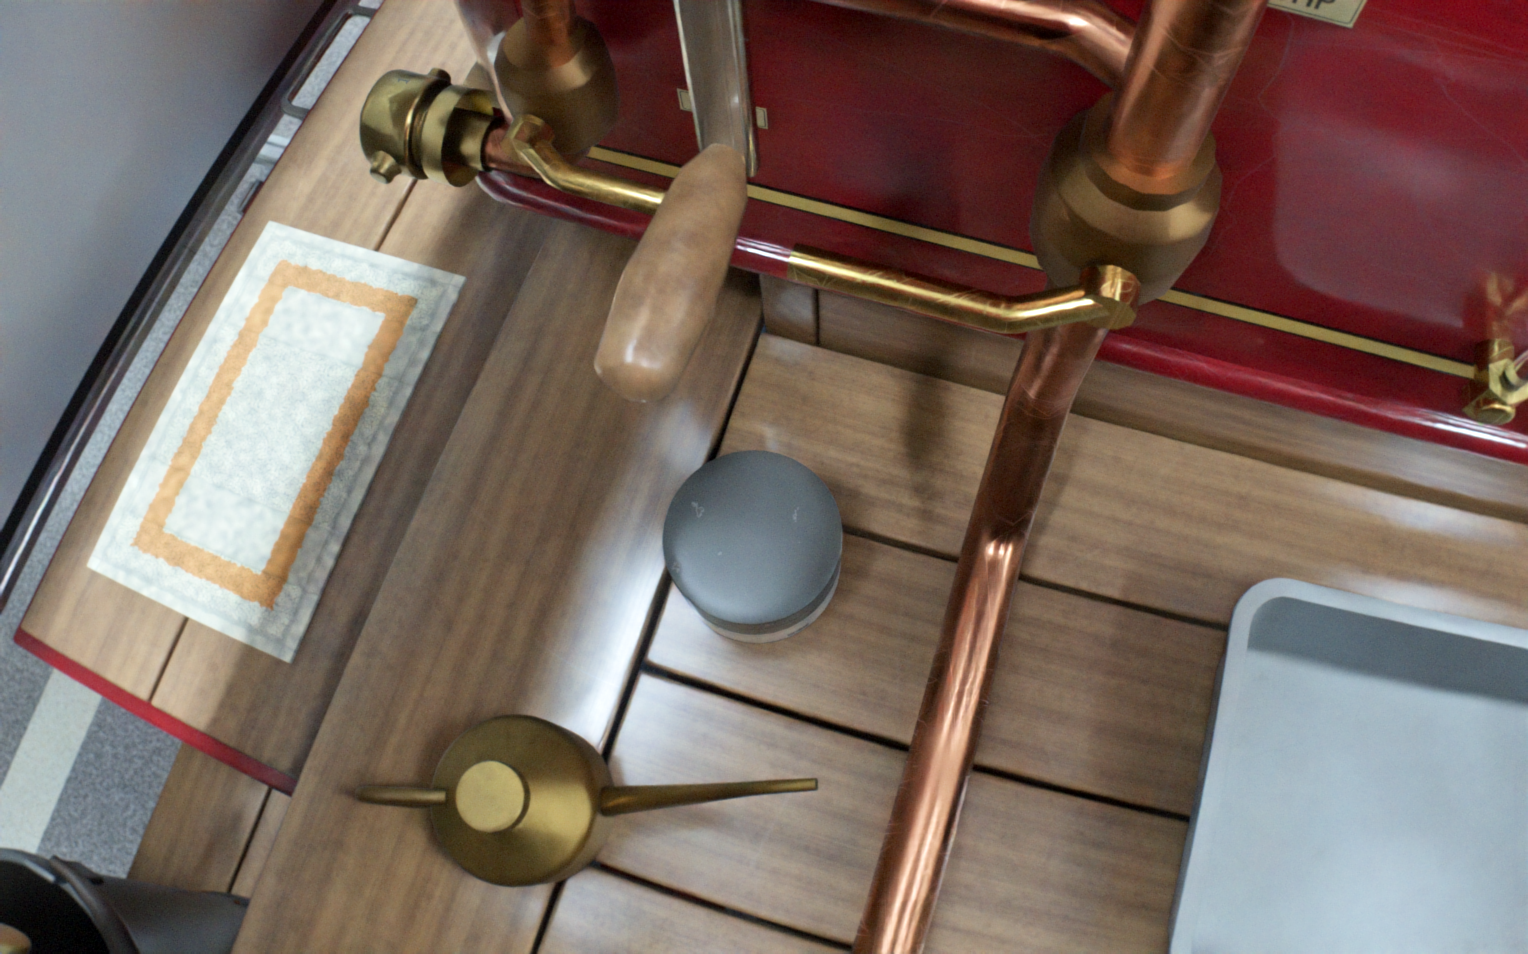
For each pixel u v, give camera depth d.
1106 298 0.337
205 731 0.586
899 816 0.460
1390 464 0.564
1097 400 0.603
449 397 0.706
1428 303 0.411
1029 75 0.375
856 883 0.486
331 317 0.735
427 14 0.891
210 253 1.719
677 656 0.548
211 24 0.802
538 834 0.443
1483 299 0.397
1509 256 0.370
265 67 0.883
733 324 0.651
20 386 0.678
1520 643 0.463
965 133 0.414
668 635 0.554
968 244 0.480
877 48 0.388
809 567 0.512
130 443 0.687
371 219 0.782
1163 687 0.533
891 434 0.613
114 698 0.606
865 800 0.508
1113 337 0.508
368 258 0.760
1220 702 0.459
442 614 0.559
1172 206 0.328
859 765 0.517
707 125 0.324
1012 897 0.480
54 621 0.617
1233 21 0.262
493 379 0.634
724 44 0.288
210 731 0.586
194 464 0.675
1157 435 0.609
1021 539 0.523
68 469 0.758
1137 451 0.603
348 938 0.467
